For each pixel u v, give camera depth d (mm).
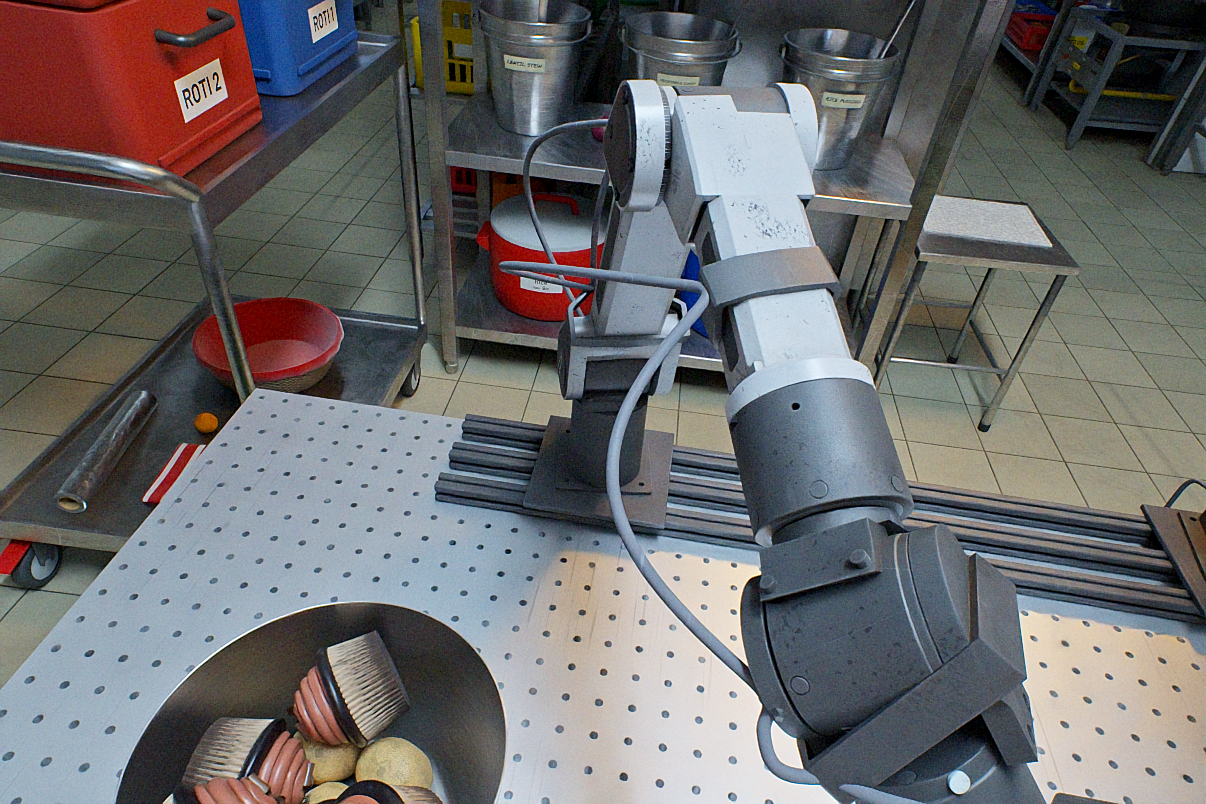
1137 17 3748
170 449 1571
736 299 309
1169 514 754
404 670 537
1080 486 1961
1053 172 3667
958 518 764
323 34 1363
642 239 500
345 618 515
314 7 1320
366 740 480
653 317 580
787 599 261
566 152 1772
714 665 614
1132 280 2868
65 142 939
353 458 762
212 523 686
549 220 1976
